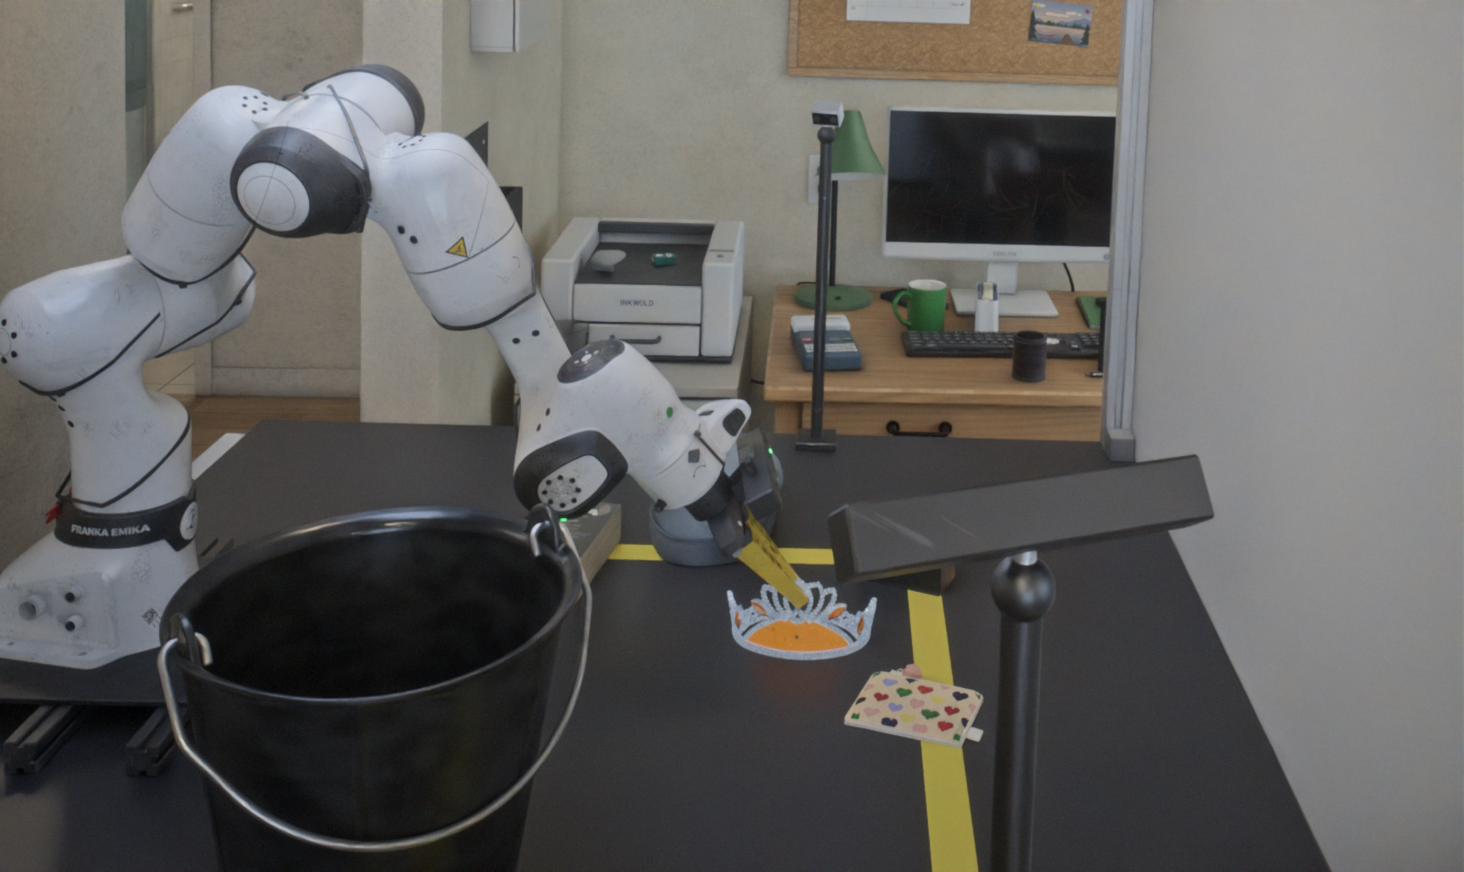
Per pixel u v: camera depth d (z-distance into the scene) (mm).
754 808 1306
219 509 1867
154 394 1500
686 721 1436
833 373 2704
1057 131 3163
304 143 1285
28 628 1458
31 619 1438
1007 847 625
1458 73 1046
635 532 1846
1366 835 1171
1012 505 608
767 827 1280
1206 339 1743
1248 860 1260
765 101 3326
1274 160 1491
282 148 1274
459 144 1360
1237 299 1612
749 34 3311
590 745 1391
